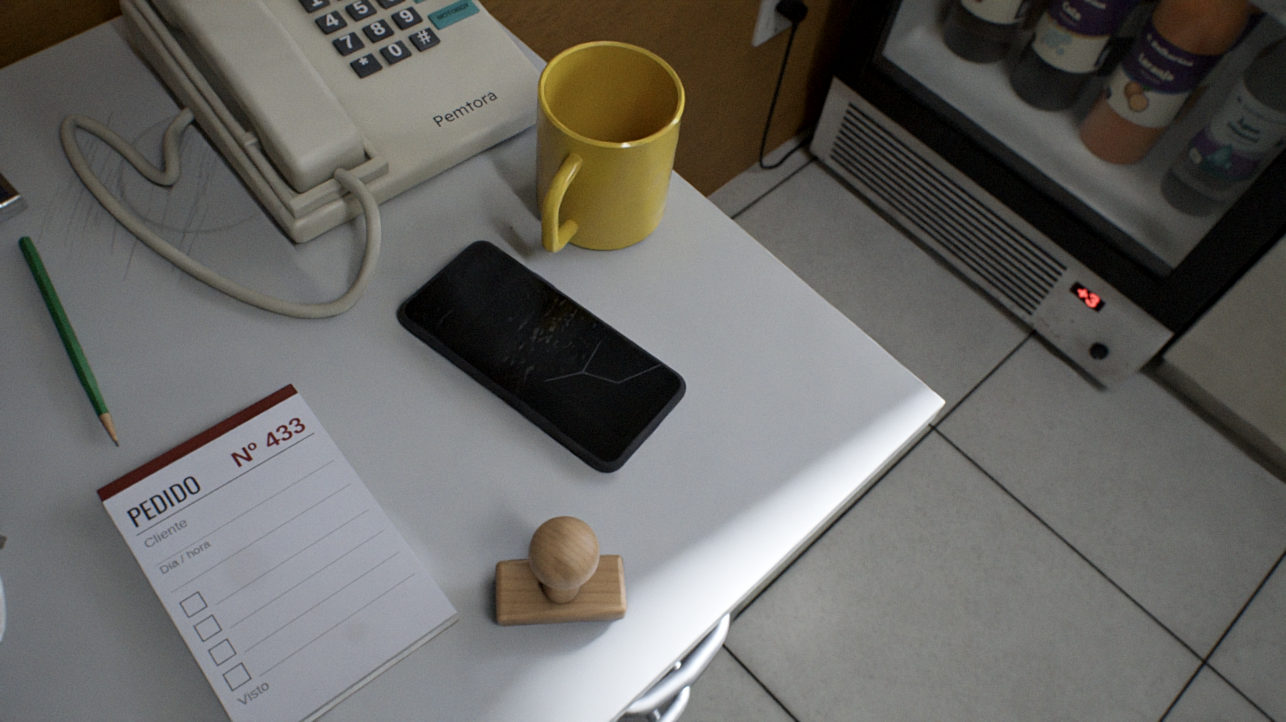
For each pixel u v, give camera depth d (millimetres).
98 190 594
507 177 639
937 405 583
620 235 602
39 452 519
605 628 500
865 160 1587
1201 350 1404
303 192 582
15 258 575
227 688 458
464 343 564
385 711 471
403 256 601
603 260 613
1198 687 1305
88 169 601
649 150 547
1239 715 1292
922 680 1276
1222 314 1347
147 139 627
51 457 518
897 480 1415
